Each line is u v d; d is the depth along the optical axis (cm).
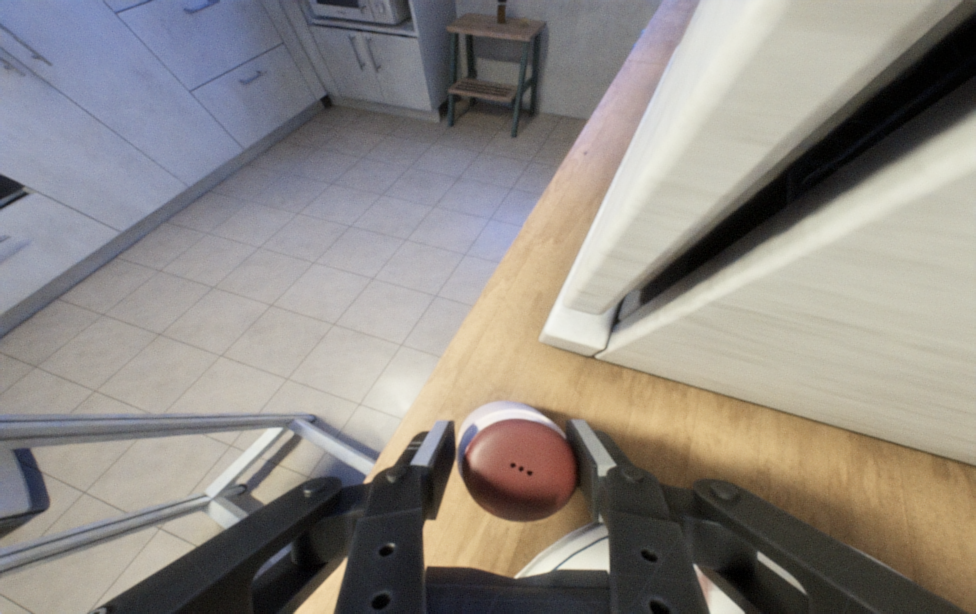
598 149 34.8
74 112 107.3
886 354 9.8
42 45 96.3
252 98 154.0
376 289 128.5
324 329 119.4
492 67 178.9
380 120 191.6
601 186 31.7
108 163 119.9
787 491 18.2
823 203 6.7
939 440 15.5
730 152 5.5
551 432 10.3
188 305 125.4
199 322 121.4
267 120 164.8
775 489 18.2
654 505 6.6
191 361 113.3
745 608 6.0
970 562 16.5
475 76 179.4
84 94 107.5
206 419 63.1
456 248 139.2
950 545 16.8
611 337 18.6
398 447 19.6
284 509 6.8
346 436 99.9
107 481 94.2
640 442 19.6
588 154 34.4
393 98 177.3
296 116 184.5
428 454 9.3
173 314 123.4
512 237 142.2
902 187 5.2
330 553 7.1
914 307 7.5
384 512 6.6
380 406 104.6
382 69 162.6
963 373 9.4
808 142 6.9
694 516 6.8
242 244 141.6
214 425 65.0
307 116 190.7
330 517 7.0
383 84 170.8
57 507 90.9
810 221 6.9
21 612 79.5
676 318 11.9
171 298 127.2
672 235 8.0
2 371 112.1
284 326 120.2
